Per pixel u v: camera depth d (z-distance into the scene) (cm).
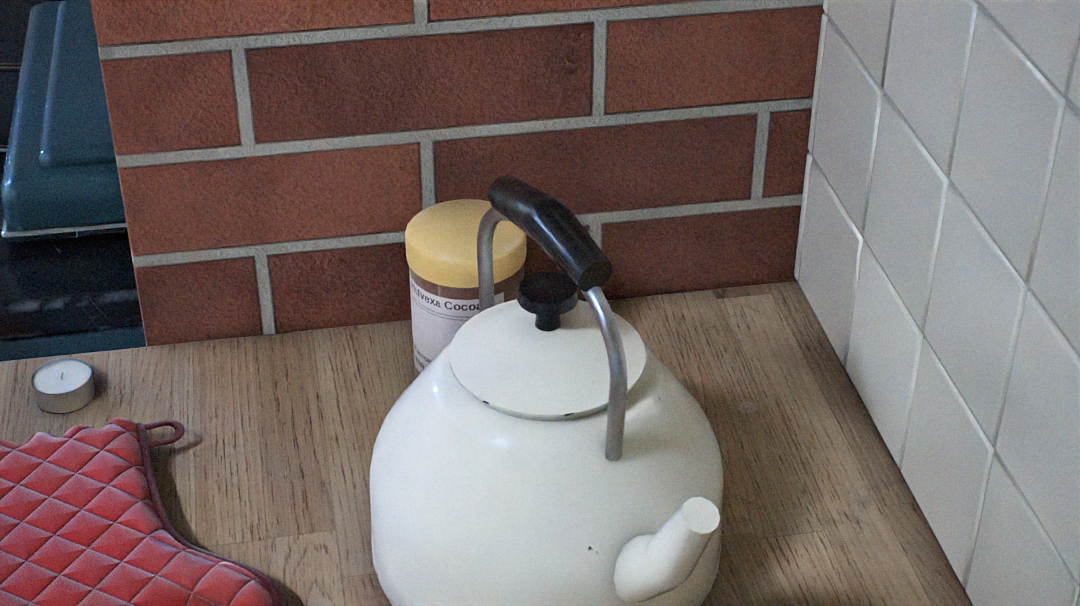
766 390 108.1
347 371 109.7
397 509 87.8
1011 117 81.0
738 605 92.3
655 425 86.8
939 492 95.1
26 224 130.0
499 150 108.7
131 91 101.7
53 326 127.1
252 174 106.4
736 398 107.5
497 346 86.6
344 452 102.9
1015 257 82.1
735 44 107.3
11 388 108.1
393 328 113.6
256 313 112.5
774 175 113.6
